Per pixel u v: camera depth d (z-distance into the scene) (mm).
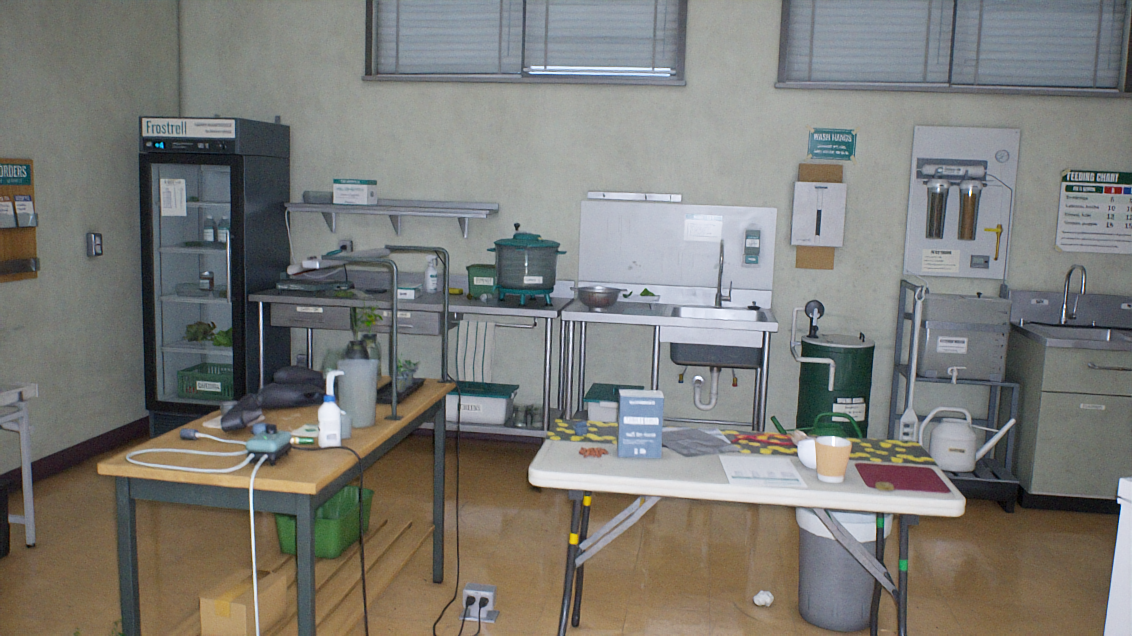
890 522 3278
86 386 4960
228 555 3786
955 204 5073
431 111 5468
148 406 5255
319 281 5314
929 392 5244
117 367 5223
